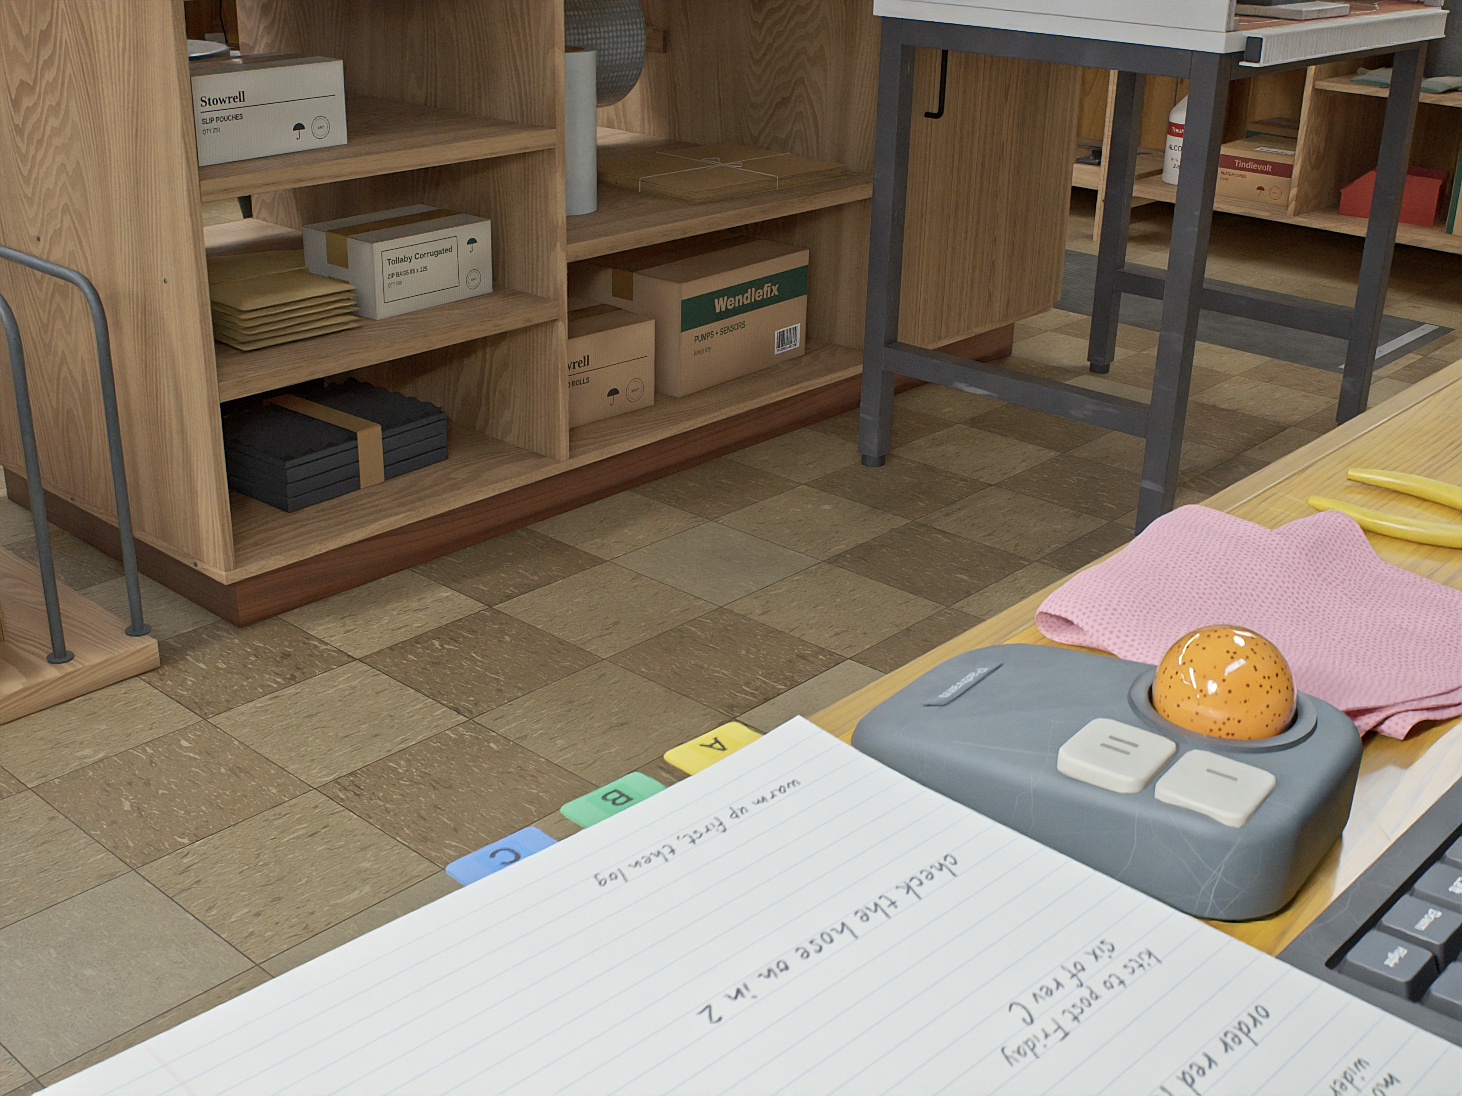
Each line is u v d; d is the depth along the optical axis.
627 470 2.755
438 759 1.954
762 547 2.561
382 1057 0.315
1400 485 0.683
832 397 3.125
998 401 3.259
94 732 1.989
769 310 2.984
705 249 2.997
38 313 2.301
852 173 3.011
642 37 3.067
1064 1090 0.311
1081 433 3.093
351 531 2.279
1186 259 2.394
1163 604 0.541
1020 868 0.379
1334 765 0.422
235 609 2.251
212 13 5.238
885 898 0.367
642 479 2.789
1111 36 2.362
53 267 2.027
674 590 2.407
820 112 3.045
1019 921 0.360
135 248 2.067
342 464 2.382
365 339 2.243
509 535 2.581
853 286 3.106
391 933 0.351
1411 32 2.686
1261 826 0.395
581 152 2.591
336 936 1.634
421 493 2.414
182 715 2.034
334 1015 0.326
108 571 2.421
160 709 2.046
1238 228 4.832
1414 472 0.711
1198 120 2.322
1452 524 0.656
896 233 2.744
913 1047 0.321
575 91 2.549
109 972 1.571
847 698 0.512
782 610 2.354
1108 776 0.412
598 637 2.261
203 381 2.042
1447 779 0.473
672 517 2.664
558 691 2.116
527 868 0.375
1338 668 0.521
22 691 2.007
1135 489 2.830
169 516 2.200
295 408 2.479
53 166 2.155
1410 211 4.168
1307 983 0.342
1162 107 5.090
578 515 2.663
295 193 2.826
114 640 2.128
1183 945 0.353
